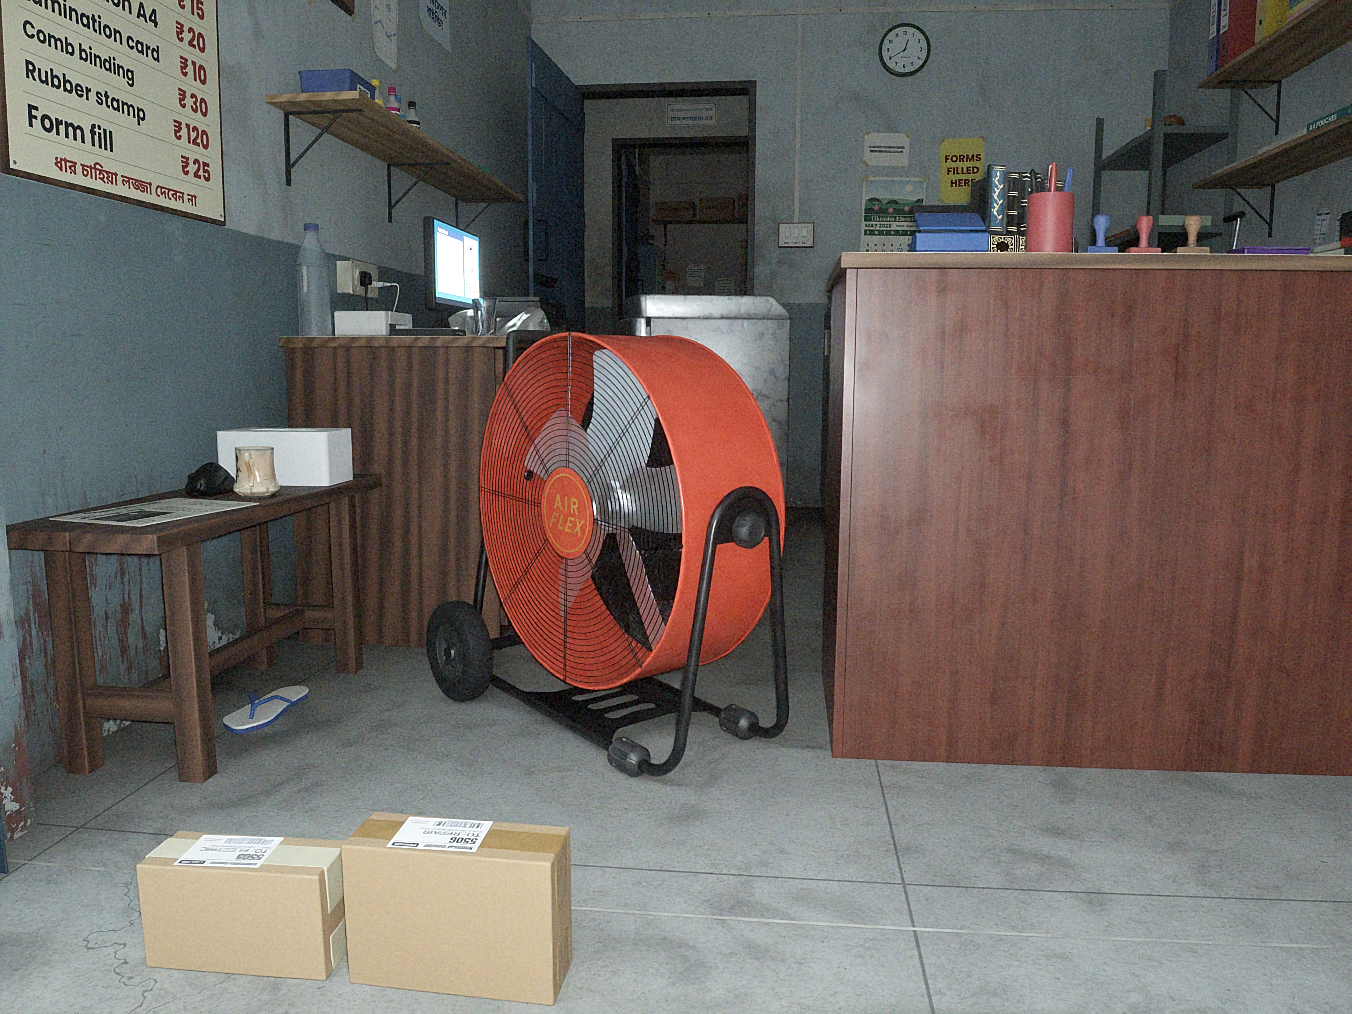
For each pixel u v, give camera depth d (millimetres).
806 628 2590
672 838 1430
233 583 2221
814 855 1381
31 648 1603
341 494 2051
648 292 7776
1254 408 1568
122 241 1809
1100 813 1508
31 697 1604
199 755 1588
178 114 1946
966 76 4481
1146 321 1568
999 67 4460
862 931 1191
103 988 1057
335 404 2331
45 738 1636
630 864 1354
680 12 4567
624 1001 1056
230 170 2163
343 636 2171
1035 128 4480
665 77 4630
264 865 1085
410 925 1055
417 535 2355
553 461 1964
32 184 1578
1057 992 1068
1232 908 1232
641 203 8384
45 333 1620
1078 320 1580
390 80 3031
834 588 1778
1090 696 1664
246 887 1071
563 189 4399
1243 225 3634
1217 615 1621
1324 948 1140
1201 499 1598
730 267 8881
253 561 2169
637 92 4685
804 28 4530
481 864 1033
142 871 1079
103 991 1052
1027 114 4476
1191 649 1634
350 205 2778
